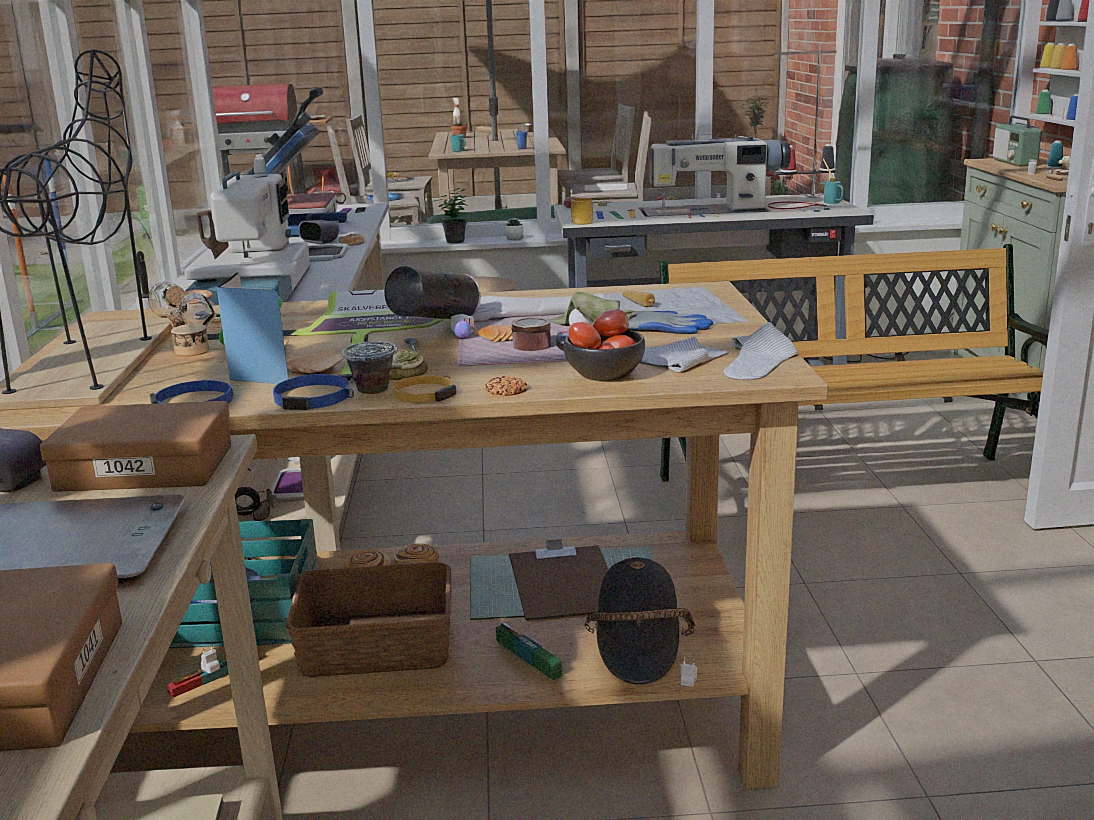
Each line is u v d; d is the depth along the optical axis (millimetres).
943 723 2445
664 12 8425
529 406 1898
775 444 1994
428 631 2240
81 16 8191
